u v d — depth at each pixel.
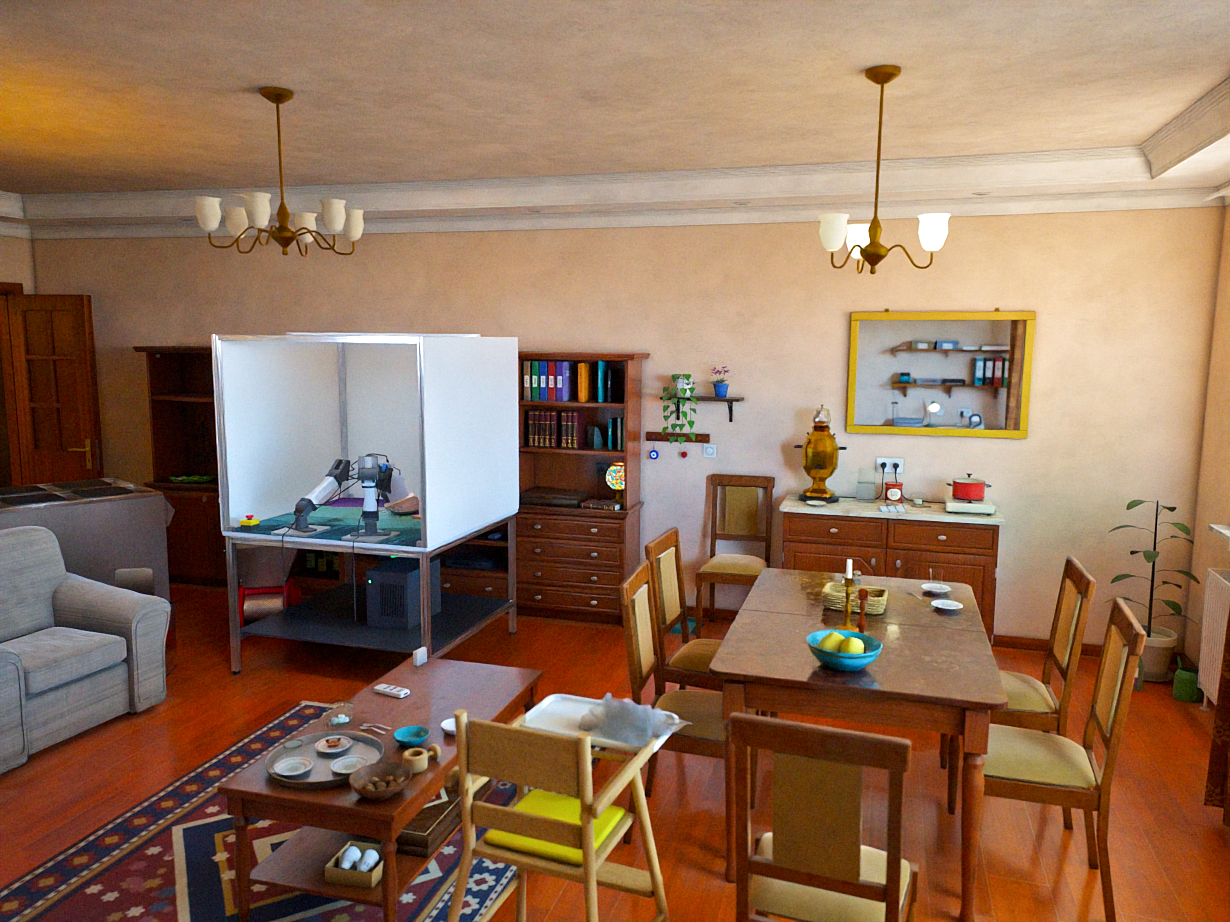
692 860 3.271
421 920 2.927
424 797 2.913
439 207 5.750
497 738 2.240
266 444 5.211
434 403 4.542
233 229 3.776
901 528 5.201
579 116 3.959
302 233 3.714
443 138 4.431
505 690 3.603
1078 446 5.299
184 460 7.007
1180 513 5.198
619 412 6.014
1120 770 4.001
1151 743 4.271
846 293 5.551
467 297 6.252
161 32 2.944
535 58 3.142
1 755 3.841
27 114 4.110
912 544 5.199
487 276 6.192
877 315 5.490
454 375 4.727
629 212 5.805
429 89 3.552
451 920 2.332
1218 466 4.858
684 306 5.839
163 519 5.571
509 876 3.149
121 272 7.020
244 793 2.822
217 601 6.371
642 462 6.045
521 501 5.954
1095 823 3.567
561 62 3.184
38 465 7.155
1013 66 3.236
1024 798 2.967
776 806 2.166
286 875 2.926
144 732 4.305
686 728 3.277
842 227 3.199
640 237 5.864
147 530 5.515
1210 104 3.668
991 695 2.806
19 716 3.899
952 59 3.149
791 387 5.712
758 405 5.783
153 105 3.888
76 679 4.195
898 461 5.574
